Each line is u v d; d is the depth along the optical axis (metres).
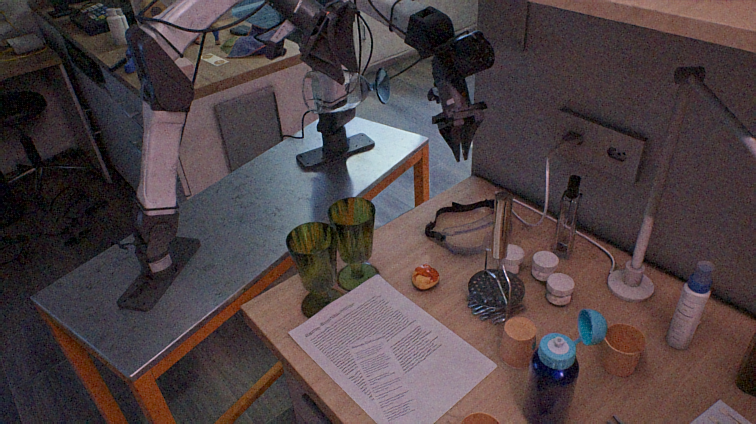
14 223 2.877
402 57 4.333
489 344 0.934
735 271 0.946
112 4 2.552
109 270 1.112
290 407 1.897
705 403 0.823
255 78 2.009
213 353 2.106
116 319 1.001
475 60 0.995
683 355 0.893
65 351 1.139
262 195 1.294
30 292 2.444
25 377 2.069
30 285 2.481
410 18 1.033
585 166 1.097
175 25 0.860
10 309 2.365
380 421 0.830
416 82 3.992
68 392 2.003
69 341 1.128
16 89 3.147
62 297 1.056
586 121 1.035
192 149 1.969
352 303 1.023
